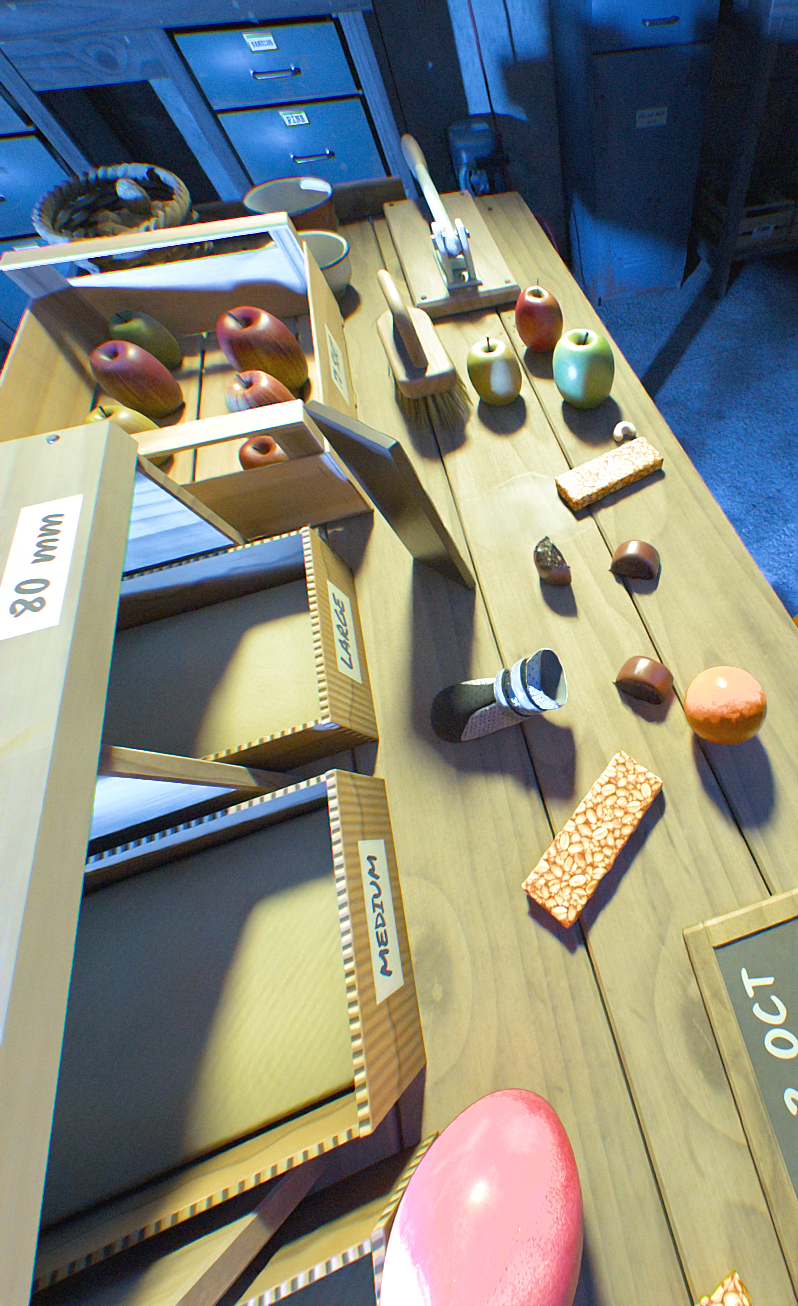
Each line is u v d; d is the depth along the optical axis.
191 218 0.509
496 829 0.289
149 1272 0.166
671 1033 0.244
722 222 1.921
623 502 0.414
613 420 0.465
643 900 0.272
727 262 1.891
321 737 0.276
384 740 0.314
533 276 0.589
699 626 0.356
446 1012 0.247
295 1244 0.183
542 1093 0.232
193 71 1.038
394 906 0.259
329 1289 0.191
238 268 0.478
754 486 1.505
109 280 0.453
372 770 0.305
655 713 0.324
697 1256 0.208
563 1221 0.161
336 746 0.298
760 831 0.289
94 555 0.203
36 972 0.137
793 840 0.287
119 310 0.475
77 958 0.242
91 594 0.195
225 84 1.067
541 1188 0.164
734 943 0.256
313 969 0.241
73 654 0.179
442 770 0.305
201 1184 0.187
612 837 0.274
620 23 1.287
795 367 1.794
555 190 1.893
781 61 1.794
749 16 1.386
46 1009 0.136
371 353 0.513
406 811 0.293
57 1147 0.210
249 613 0.339
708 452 1.576
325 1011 0.233
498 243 0.628
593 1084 0.234
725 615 0.361
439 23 1.427
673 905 0.271
